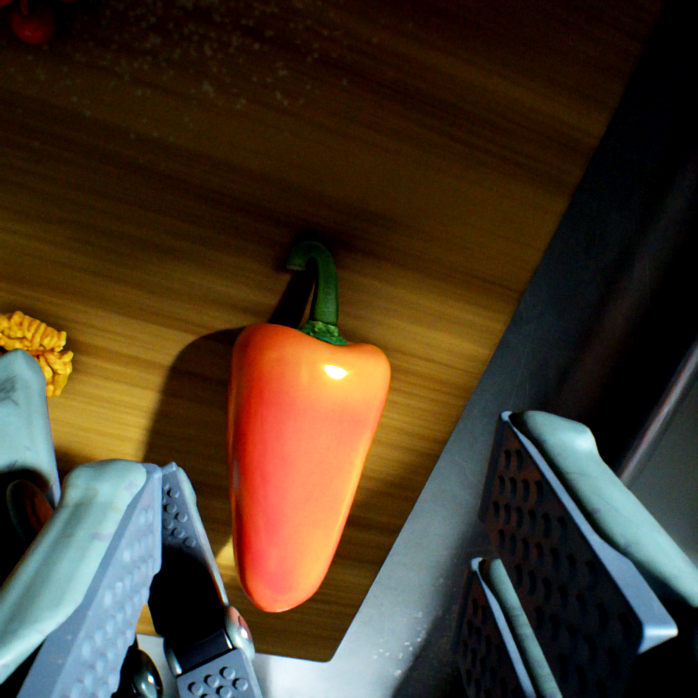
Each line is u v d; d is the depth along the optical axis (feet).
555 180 0.703
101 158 0.628
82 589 0.249
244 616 0.909
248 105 0.627
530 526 0.287
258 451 0.622
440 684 1.156
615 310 0.876
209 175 0.651
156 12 0.580
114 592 0.261
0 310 0.677
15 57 0.578
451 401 0.805
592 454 0.308
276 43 0.607
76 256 0.665
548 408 0.928
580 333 0.883
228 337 0.728
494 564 0.361
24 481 0.400
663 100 0.761
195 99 0.618
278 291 0.713
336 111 0.642
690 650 0.197
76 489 0.310
